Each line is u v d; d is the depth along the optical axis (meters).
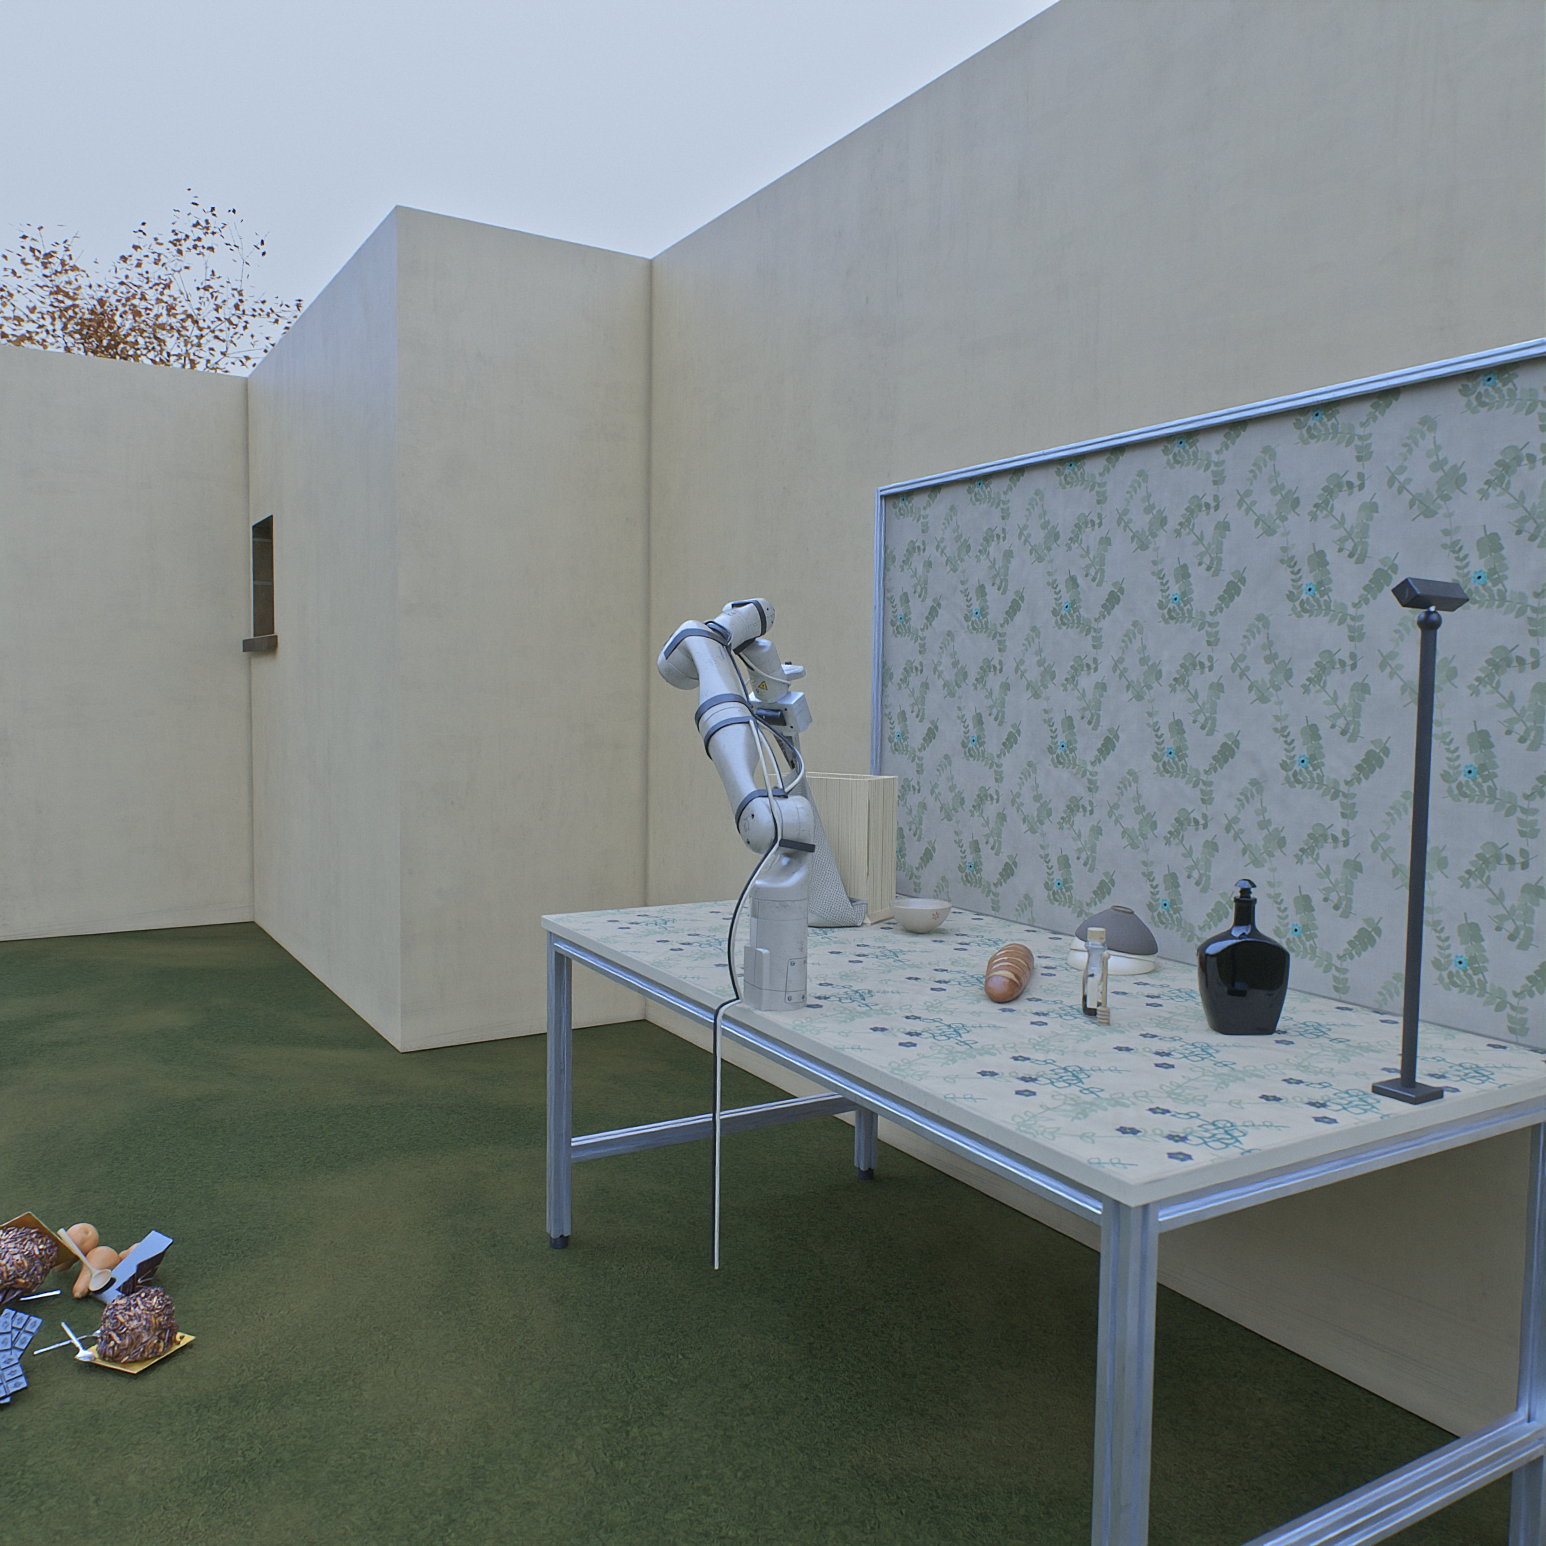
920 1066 1.684
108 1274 2.532
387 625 4.253
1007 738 2.762
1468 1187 2.084
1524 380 1.801
